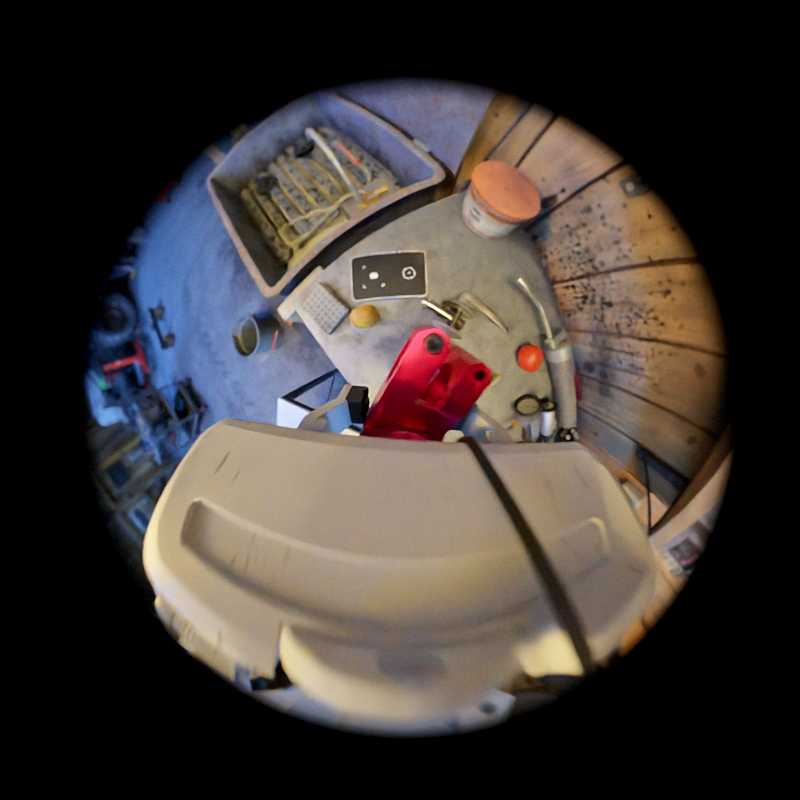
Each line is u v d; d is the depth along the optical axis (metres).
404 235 0.242
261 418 1.392
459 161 0.125
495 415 0.407
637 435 0.199
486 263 0.262
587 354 0.297
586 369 0.324
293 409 0.551
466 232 0.234
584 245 0.138
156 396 1.168
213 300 0.855
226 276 0.788
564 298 0.274
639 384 0.168
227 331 1.009
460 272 0.274
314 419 0.069
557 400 0.358
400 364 0.066
